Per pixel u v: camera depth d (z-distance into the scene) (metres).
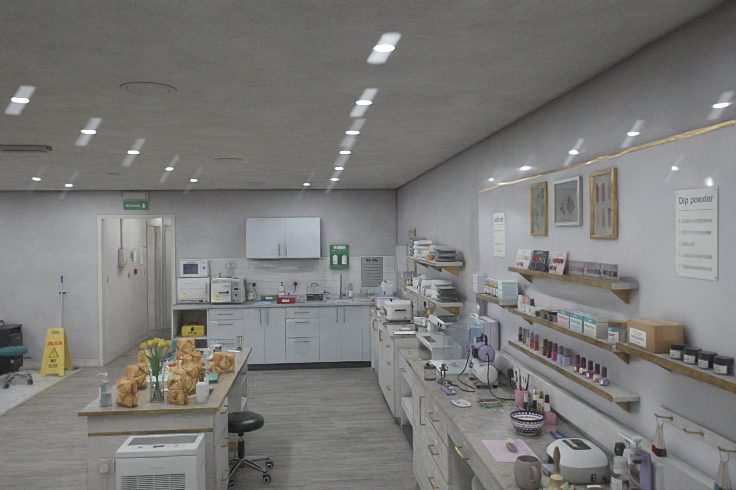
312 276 8.799
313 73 2.535
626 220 2.338
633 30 2.040
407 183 7.907
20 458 5.031
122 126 3.691
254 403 6.607
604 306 2.524
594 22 1.958
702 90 1.908
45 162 5.390
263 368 8.232
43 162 5.388
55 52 2.210
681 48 2.013
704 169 1.868
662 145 2.091
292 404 6.551
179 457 3.393
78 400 6.811
